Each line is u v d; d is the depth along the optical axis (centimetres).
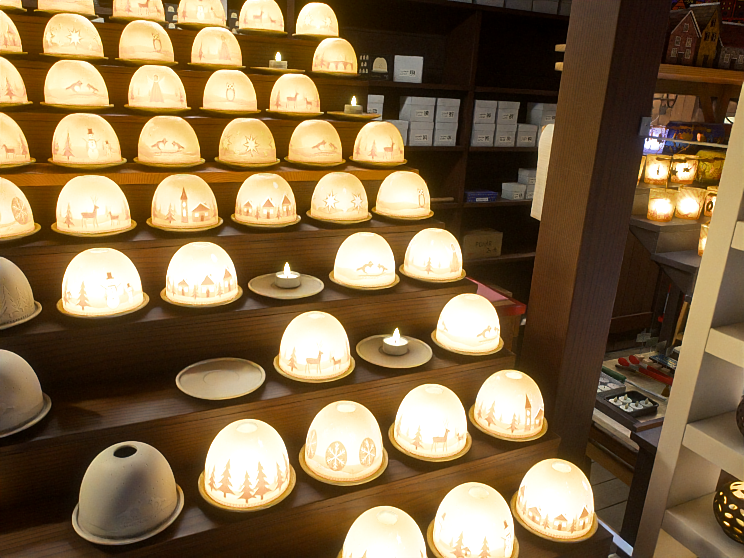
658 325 429.2
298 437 82.4
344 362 83.7
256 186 96.1
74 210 84.5
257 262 97.3
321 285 93.7
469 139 288.5
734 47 158.5
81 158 92.7
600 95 87.9
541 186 110.4
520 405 84.7
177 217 90.4
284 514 70.4
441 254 99.5
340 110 132.7
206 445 76.6
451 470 80.4
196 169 103.1
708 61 157.6
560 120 95.4
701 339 85.1
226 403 76.8
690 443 88.2
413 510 79.7
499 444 85.7
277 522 70.4
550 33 314.7
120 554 62.6
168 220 90.7
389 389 86.8
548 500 77.9
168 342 82.6
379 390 86.1
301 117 118.7
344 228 102.4
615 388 189.7
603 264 97.4
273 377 84.1
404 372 87.8
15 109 99.9
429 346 97.1
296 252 99.7
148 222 92.7
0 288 72.8
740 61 161.7
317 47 132.5
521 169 314.4
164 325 81.5
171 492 66.4
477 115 283.2
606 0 85.4
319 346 81.0
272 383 82.5
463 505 72.9
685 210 163.1
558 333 100.2
